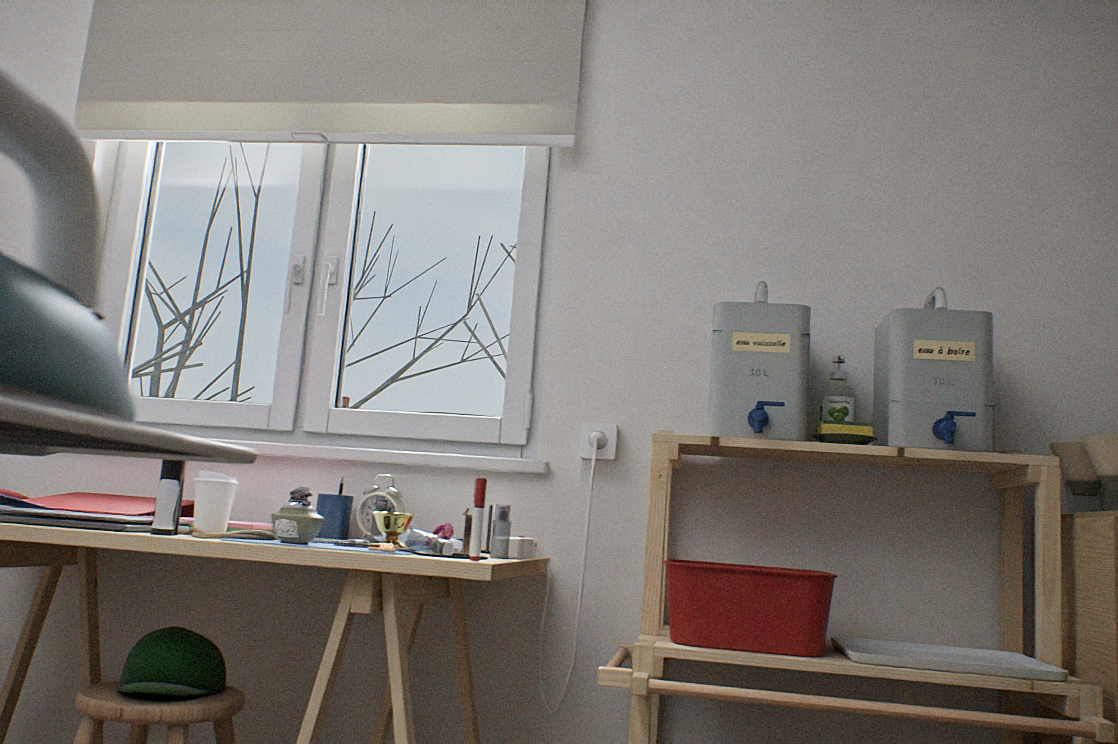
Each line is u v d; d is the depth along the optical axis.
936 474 2.064
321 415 2.357
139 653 1.812
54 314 0.404
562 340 2.235
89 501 2.151
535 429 2.295
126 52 2.484
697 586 1.686
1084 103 2.152
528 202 2.372
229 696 1.828
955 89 2.200
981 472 2.018
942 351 1.858
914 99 2.210
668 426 2.165
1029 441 2.048
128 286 2.500
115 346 0.479
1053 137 2.149
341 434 2.364
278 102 2.394
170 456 0.547
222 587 2.254
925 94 2.208
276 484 2.277
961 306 2.116
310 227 2.446
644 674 1.626
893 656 1.606
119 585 2.292
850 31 2.260
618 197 2.274
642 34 2.335
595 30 2.355
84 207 0.457
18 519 1.717
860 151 2.208
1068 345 2.069
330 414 2.354
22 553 2.033
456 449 2.315
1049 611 1.740
